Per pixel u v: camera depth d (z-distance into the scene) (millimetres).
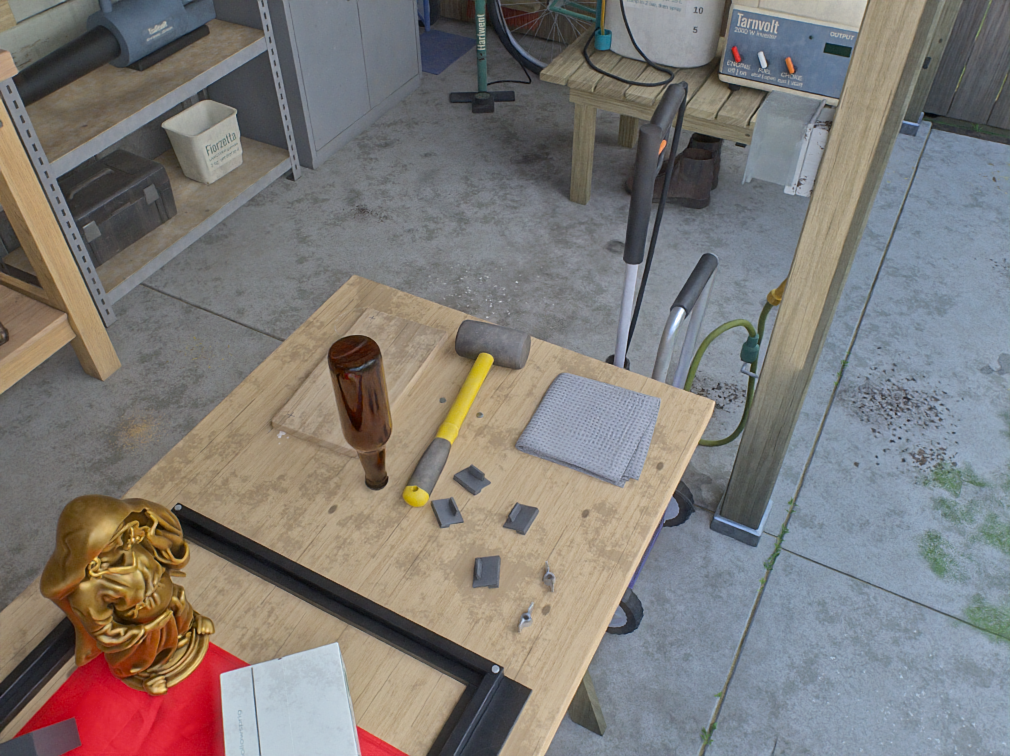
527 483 1108
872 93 1206
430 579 1010
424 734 882
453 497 1094
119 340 2471
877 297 2562
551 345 1292
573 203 2933
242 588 1005
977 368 2346
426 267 2693
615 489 1100
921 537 1963
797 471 2103
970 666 1743
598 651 1776
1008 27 2977
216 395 2311
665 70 2634
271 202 2961
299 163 3117
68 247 2308
